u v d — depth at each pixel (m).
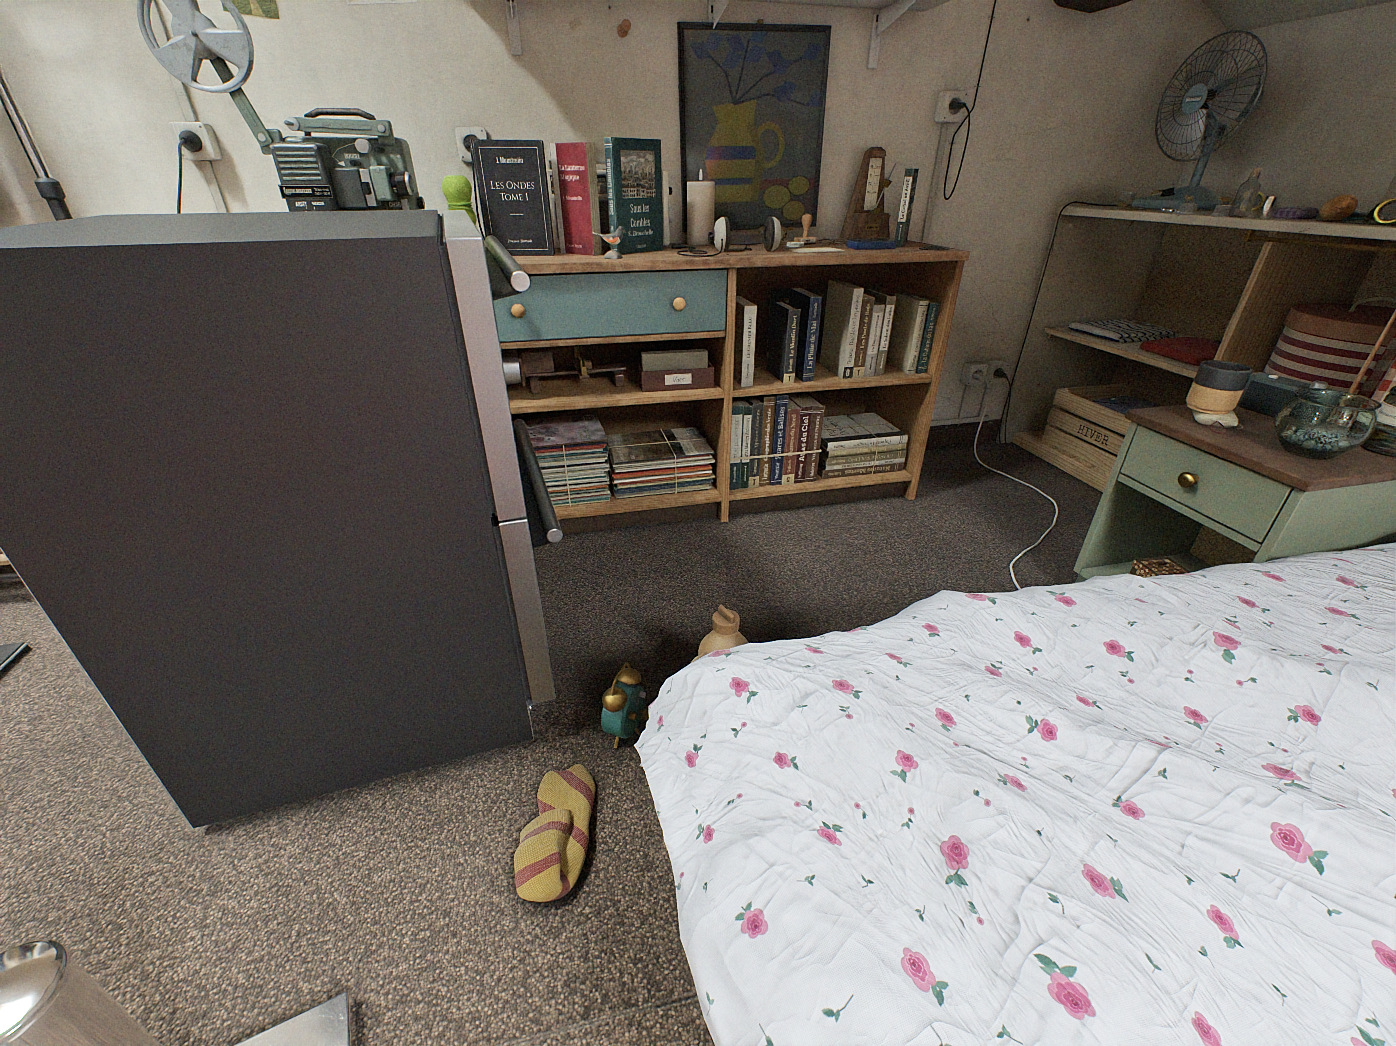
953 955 0.446
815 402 1.759
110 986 0.773
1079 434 2.064
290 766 0.940
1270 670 0.653
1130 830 0.524
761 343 1.915
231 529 0.746
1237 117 1.656
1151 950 0.437
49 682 1.233
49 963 0.477
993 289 2.031
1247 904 0.469
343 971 0.788
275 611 0.814
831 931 0.450
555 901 0.864
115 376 0.636
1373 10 1.499
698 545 1.689
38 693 1.207
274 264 0.636
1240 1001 0.421
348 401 0.722
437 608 0.894
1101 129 1.851
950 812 0.518
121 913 0.849
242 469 0.718
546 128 1.529
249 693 0.859
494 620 0.938
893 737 0.580
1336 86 1.583
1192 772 0.549
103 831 0.955
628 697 1.057
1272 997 0.424
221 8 1.294
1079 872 0.479
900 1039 0.393
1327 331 1.382
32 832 0.953
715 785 0.596
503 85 1.467
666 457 1.707
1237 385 1.134
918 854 0.508
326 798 1.005
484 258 0.698
